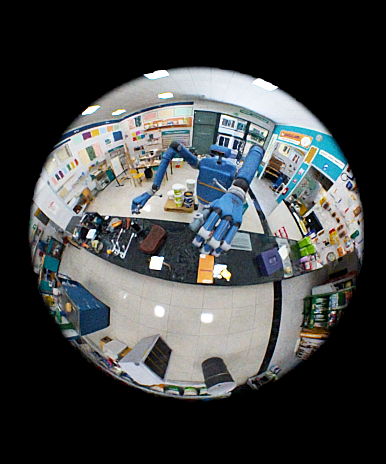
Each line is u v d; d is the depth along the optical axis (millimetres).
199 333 1018
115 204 2468
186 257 769
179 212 2372
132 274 1470
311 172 1144
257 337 857
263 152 333
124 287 1300
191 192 2022
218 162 773
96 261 1419
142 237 829
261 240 916
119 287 1274
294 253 849
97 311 625
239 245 864
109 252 660
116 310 994
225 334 997
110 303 1033
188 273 701
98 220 818
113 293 1171
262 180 4698
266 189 3949
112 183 3411
